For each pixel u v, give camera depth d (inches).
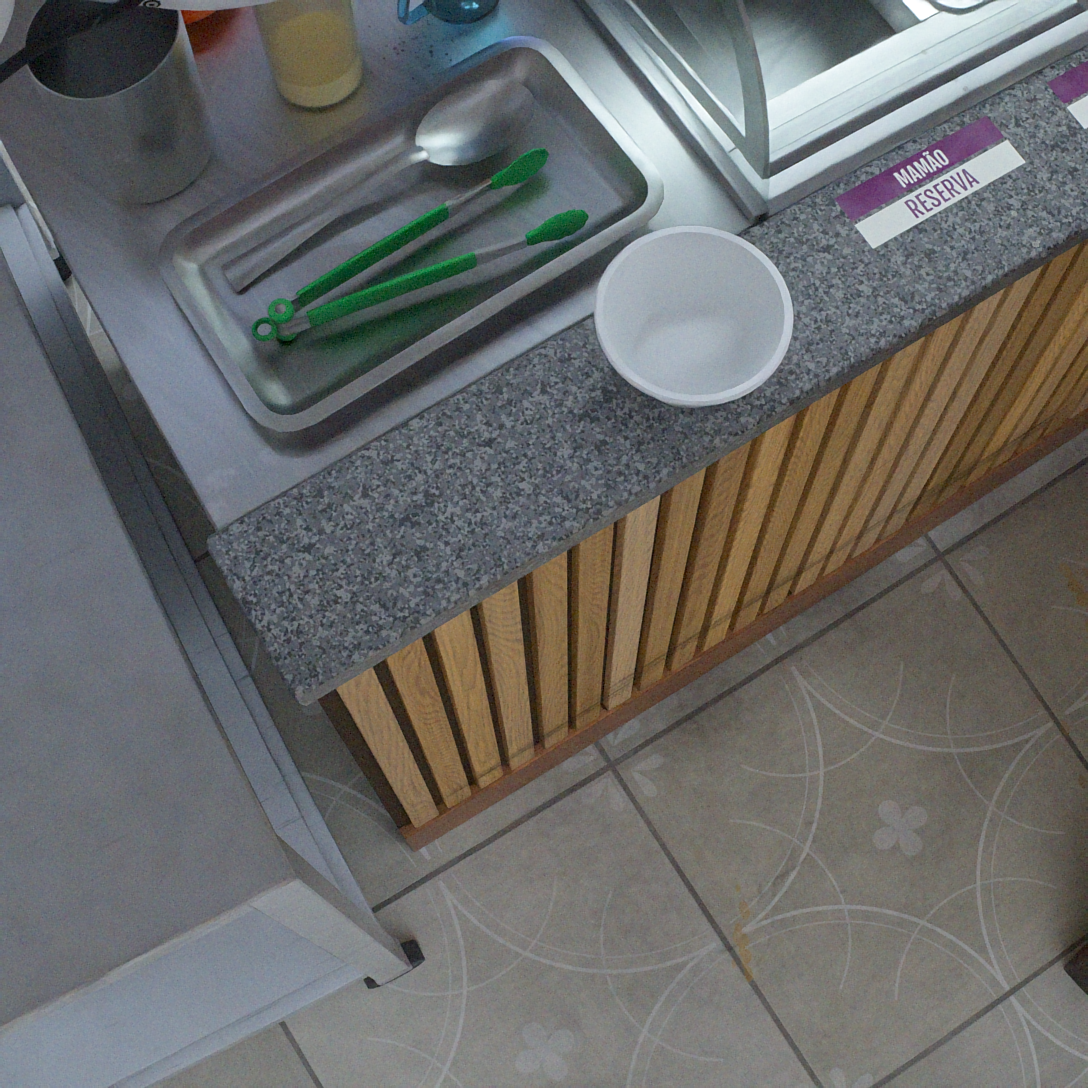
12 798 39.16
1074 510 76.07
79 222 41.27
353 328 40.07
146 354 40.01
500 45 41.90
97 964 37.86
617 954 69.80
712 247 38.50
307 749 72.83
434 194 41.26
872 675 73.64
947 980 69.20
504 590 45.71
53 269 71.54
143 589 40.87
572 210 39.68
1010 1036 68.35
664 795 72.02
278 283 40.50
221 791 39.22
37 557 41.17
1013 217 40.83
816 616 74.55
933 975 69.29
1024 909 70.13
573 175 41.40
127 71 41.59
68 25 27.52
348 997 69.28
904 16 46.29
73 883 38.49
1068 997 68.83
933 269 40.34
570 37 42.89
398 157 40.64
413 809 63.89
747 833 71.43
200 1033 60.44
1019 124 41.75
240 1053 68.50
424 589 37.80
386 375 38.88
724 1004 69.05
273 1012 61.20
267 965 61.29
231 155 41.83
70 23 27.53
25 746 39.59
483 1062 68.36
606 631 58.78
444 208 40.05
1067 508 76.11
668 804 71.89
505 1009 69.09
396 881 70.94
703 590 59.72
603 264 40.65
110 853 38.73
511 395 39.33
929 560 75.43
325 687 37.60
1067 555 75.36
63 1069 59.95
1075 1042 68.18
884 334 39.77
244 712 64.48
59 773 39.37
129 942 38.04
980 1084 67.71
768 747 72.65
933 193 41.04
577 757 72.63
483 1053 68.48
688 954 69.76
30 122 42.32
